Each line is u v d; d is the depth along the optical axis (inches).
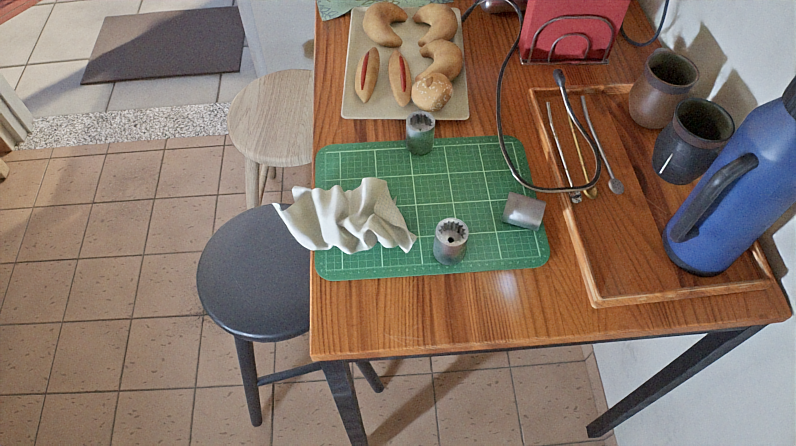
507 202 26.97
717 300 25.85
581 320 25.38
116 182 66.79
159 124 71.96
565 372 53.92
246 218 42.66
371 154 30.61
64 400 52.30
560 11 31.64
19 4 87.59
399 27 36.54
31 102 74.69
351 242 26.12
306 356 54.93
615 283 26.13
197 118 72.46
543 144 30.62
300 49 60.29
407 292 26.19
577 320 25.38
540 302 25.88
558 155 30.39
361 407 52.20
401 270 26.71
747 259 26.79
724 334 28.98
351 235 26.17
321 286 26.37
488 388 53.14
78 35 82.52
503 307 25.76
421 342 24.85
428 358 54.80
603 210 28.41
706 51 31.36
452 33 34.76
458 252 25.89
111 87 76.04
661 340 39.13
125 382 53.37
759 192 20.62
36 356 54.70
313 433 50.89
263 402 52.44
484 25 36.85
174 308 57.72
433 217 28.35
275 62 61.56
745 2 27.43
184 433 50.79
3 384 53.04
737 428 30.40
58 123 72.36
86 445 50.03
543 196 29.18
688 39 33.11
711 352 30.28
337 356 24.83
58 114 73.32
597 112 32.17
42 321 56.81
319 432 50.94
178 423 51.29
